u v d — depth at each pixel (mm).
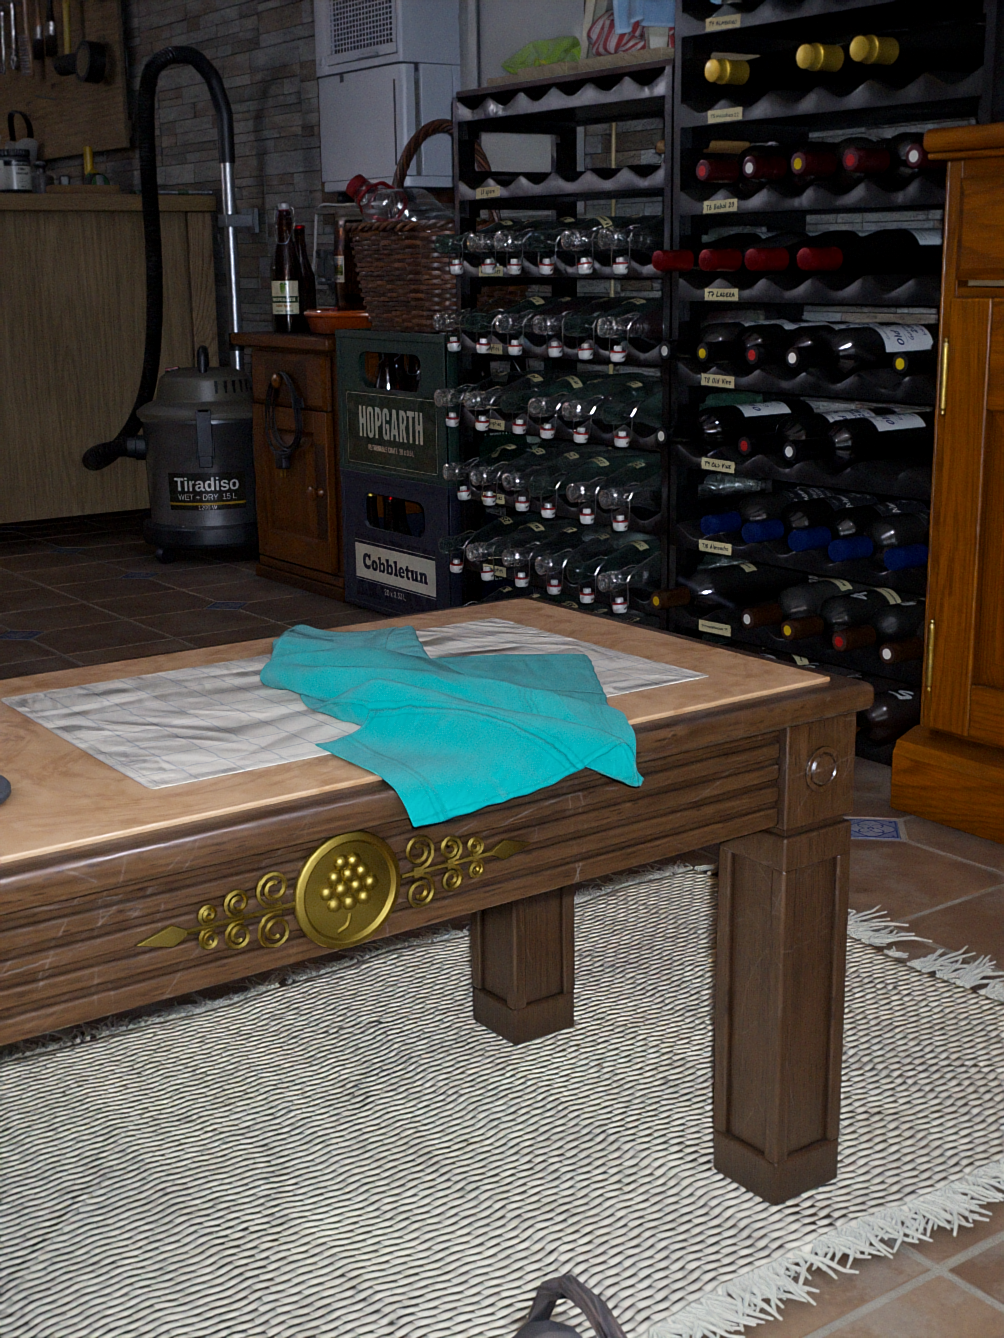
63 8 4830
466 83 3579
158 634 3262
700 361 2440
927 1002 1593
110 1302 1148
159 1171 1315
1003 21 2042
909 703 2375
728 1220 1238
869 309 2653
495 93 2901
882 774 2322
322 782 972
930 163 2083
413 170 3646
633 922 1795
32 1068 1488
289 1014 1587
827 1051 1260
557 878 1070
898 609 2343
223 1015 1587
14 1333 1119
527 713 1048
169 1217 1252
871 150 2153
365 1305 1142
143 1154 1341
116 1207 1266
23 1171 1316
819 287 2331
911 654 2234
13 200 4071
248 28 4144
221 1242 1219
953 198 2007
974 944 1747
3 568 3998
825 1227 1228
